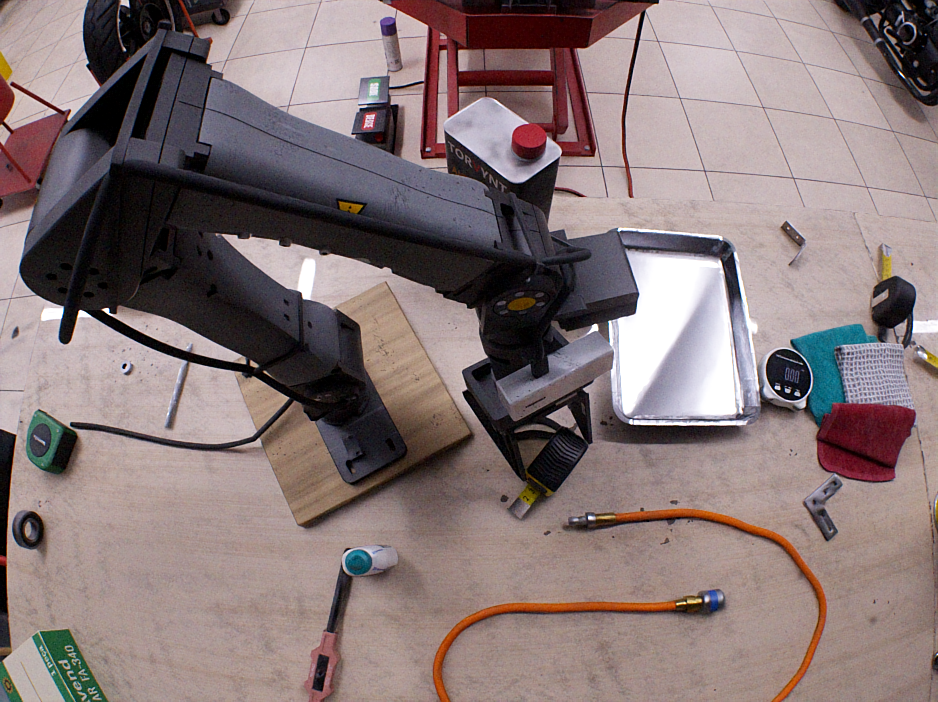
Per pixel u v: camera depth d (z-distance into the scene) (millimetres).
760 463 547
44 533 502
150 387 577
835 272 641
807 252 651
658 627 485
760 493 534
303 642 477
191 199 190
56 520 509
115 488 529
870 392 547
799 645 468
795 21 2254
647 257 641
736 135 1876
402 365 574
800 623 477
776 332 606
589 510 532
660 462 549
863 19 2012
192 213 198
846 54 2178
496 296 314
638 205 672
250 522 523
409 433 546
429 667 471
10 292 1624
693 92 1962
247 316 311
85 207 158
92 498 523
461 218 276
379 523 526
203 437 556
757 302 621
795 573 499
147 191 162
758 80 2020
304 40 2090
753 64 2064
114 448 547
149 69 161
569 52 2019
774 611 485
